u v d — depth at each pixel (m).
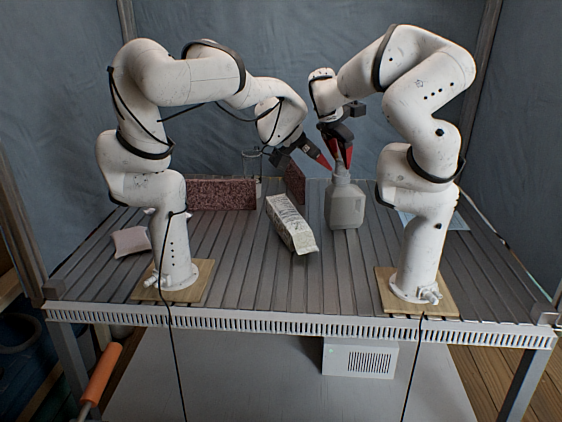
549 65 1.055
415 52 0.728
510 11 1.274
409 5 1.387
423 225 0.896
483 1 1.361
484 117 1.431
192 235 1.303
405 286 0.988
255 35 1.469
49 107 1.072
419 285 0.969
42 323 1.417
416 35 0.716
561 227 0.977
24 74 0.974
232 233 1.322
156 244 0.975
